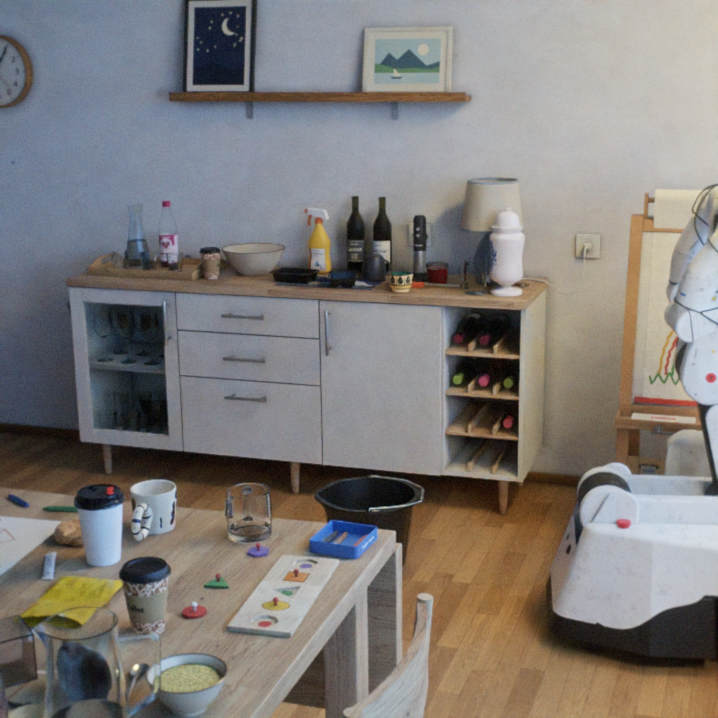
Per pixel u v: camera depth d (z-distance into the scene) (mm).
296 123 4828
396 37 4606
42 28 5067
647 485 3607
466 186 4475
